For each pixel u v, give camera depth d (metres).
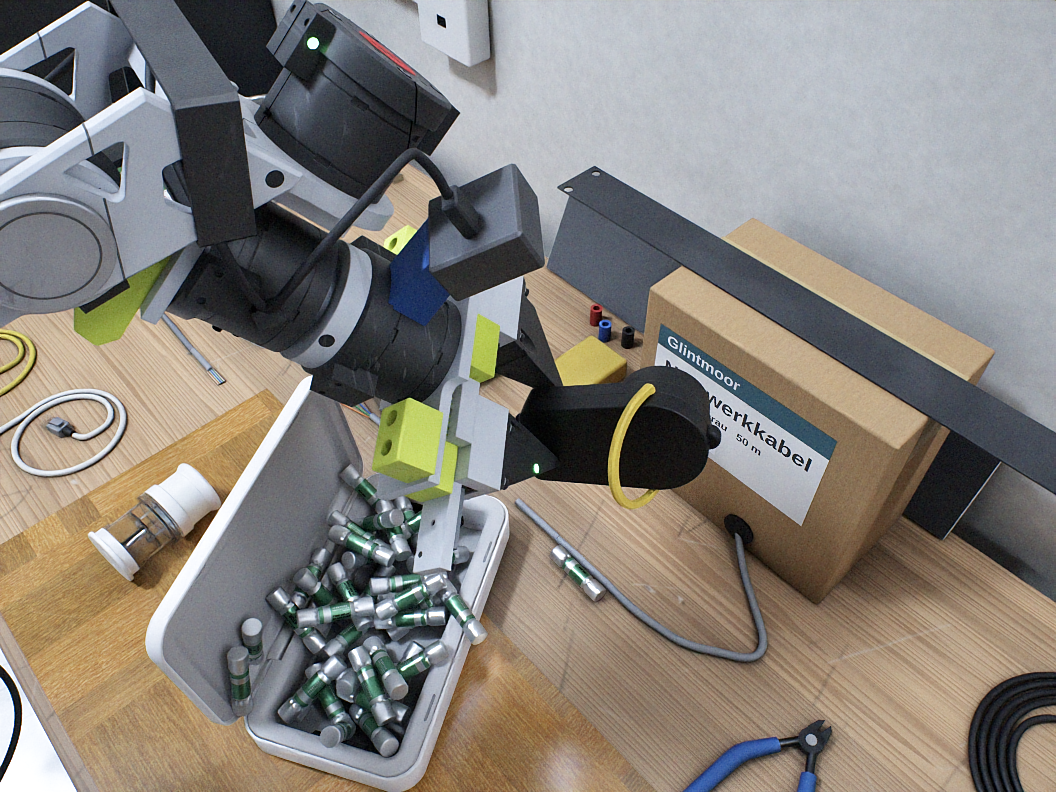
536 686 0.616
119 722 0.603
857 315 0.581
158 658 0.488
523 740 0.591
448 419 0.384
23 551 0.696
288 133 0.311
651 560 0.685
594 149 0.823
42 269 0.266
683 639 0.633
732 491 0.660
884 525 0.664
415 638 0.634
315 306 0.346
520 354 0.445
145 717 0.605
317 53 0.302
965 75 0.524
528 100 0.859
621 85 0.750
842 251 0.665
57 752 0.591
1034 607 0.653
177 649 0.503
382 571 0.657
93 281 0.277
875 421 0.520
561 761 0.581
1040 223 0.538
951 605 0.655
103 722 0.603
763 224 0.649
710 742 0.589
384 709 0.560
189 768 0.581
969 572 0.674
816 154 0.636
